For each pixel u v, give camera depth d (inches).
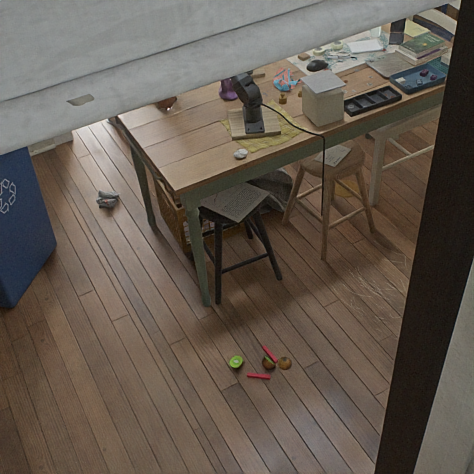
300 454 89.16
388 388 95.94
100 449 91.70
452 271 46.63
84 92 6.63
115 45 6.70
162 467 89.10
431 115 118.49
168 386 98.65
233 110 99.49
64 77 6.64
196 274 115.40
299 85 105.08
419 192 127.68
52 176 139.43
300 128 95.49
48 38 6.31
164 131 97.94
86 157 143.74
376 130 113.75
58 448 92.25
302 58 110.46
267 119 97.07
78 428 94.38
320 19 7.54
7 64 6.26
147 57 7.01
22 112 6.43
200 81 7.18
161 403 96.52
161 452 90.74
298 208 126.56
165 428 93.45
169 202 114.71
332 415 93.21
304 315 106.98
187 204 92.00
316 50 111.65
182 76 7.02
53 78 6.58
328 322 105.57
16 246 109.16
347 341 102.55
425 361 55.40
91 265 118.80
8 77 6.34
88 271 117.72
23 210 109.39
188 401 96.46
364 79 105.12
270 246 108.09
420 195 127.01
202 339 104.74
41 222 115.76
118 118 101.96
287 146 93.08
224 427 92.95
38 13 6.11
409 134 142.05
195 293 112.11
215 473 87.96
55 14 6.20
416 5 8.09
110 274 116.79
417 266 50.62
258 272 114.76
